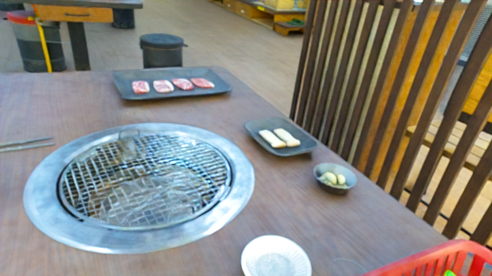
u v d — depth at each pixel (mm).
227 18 6135
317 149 768
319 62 1993
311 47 2039
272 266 458
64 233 489
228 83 1100
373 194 638
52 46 2891
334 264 484
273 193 611
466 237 1632
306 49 2095
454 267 478
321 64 1980
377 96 1653
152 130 774
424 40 1604
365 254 507
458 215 1394
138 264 455
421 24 1410
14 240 477
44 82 960
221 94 1007
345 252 506
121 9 4517
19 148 662
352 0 1751
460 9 1593
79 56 2741
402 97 1740
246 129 779
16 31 2787
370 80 1692
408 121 1532
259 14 6200
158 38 2592
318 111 2064
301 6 5686
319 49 2024
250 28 5550
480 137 1566
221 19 5995
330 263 485
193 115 865
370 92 1727
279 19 5504
